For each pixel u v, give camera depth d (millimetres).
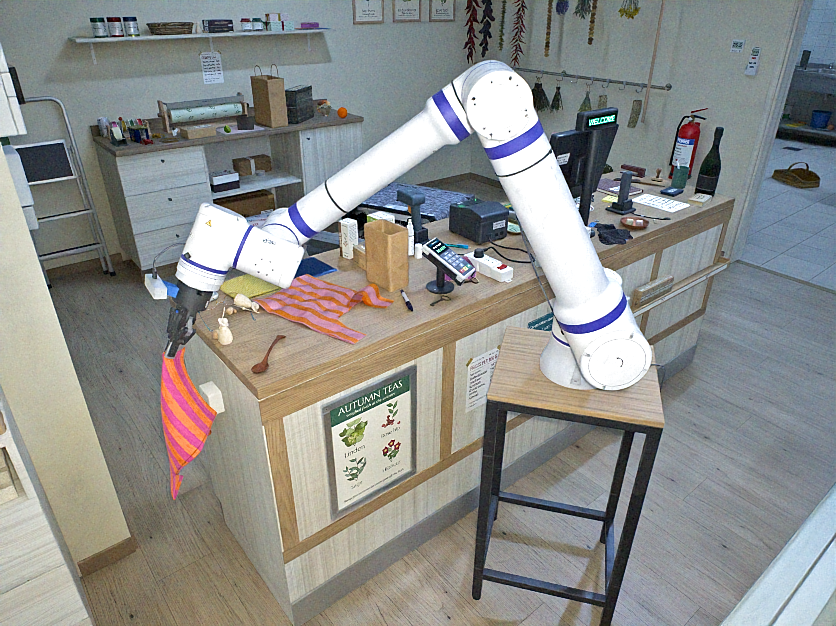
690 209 2565
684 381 3009
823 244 4685
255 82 4092
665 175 4538
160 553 2065
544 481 2388
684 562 2048
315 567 1782
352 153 4587
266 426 1445
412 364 1713
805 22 3636
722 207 2669
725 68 3969
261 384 1402
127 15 3733
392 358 1642
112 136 3644
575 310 1264
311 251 2895
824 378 3039
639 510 1568
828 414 2776
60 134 3747
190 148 3790
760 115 3888
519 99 1036
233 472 1832
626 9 4086
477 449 2107
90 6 3591
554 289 1274
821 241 4743
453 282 1901
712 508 2264
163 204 3815
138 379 2990
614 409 1469
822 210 5432
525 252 2121
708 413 2780
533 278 1933
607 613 1785
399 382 1700
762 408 2815
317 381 1496
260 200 4563
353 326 1648
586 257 1210
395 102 5287
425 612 1878
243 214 4519
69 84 3675
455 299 1796
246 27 4071
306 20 4487
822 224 5097
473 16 5238
